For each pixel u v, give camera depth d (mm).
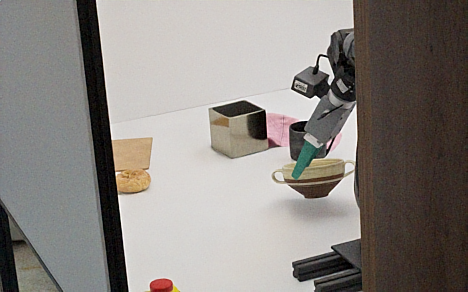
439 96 1249
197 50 3076
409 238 1386
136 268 2240
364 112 1541
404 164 1362
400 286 1436
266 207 2469
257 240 2320
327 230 2341
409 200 1367
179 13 3025
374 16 1368
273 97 3153
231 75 3138
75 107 1819
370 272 1621
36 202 2267
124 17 2968
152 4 2988
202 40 3073
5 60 2265
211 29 3074
